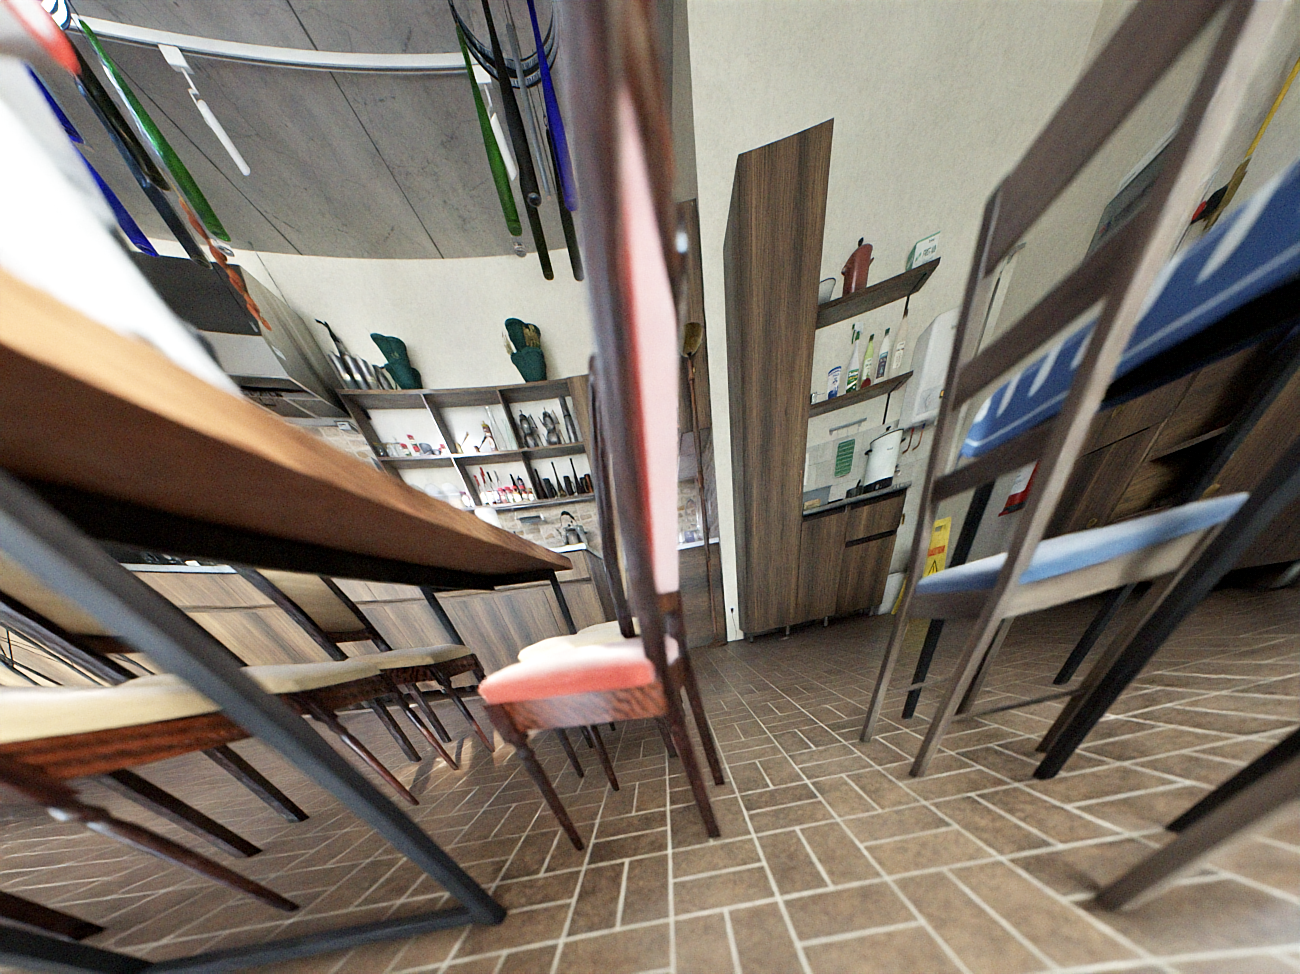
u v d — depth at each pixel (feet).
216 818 4.979
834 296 9.519
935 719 3.015
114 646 3.659
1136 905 1.914
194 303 11.075
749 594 11.285
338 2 8.412
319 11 8.497
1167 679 4.117
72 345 1.243
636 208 1.374
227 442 1.516
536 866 3.118
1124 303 1.792
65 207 1.706
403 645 10.019
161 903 3.440
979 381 2.384
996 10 8.468
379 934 2.464
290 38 8.761
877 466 10.497
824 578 11.311
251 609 9.527
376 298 12.356
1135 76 1.789
